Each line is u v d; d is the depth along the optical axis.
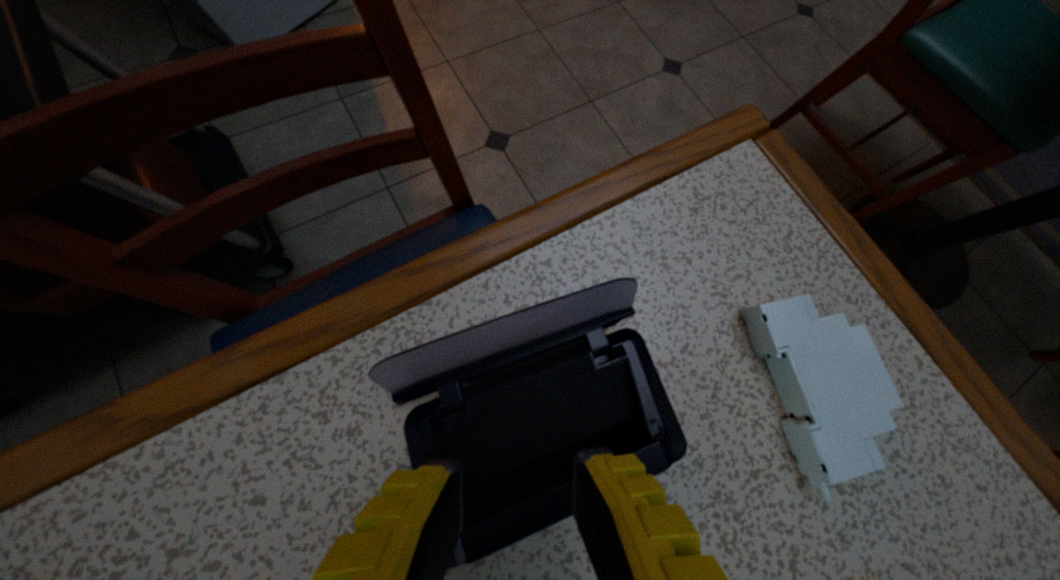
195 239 0.345
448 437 0.140
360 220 0.958
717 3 1.384
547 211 0.193
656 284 0.187
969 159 0.739
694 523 0.153
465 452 0.141
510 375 0.151
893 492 0.166
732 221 0.204
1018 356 1.028
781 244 0.202
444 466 0.092
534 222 0.190
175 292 0.356
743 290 0.191
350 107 1.067
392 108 1.081
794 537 0.156
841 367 0.164
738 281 0.192
